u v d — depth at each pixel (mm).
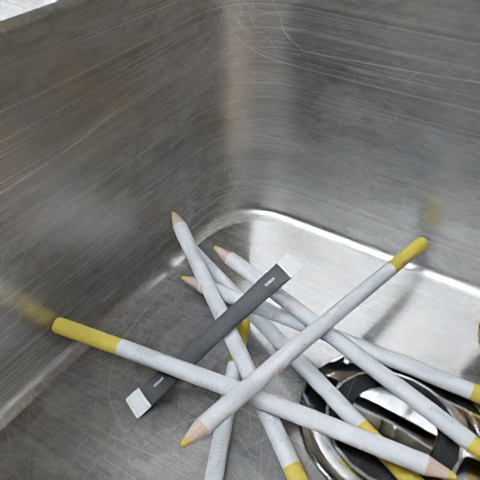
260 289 308
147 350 298
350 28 342
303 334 300
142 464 284
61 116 276
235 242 408
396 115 351
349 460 288
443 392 318
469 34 312
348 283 380
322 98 371
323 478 281
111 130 307
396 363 316
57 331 310
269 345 339
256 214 430
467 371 331
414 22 323
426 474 261
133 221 345
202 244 406
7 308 284
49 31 258
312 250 404
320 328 305
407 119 349
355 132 370
